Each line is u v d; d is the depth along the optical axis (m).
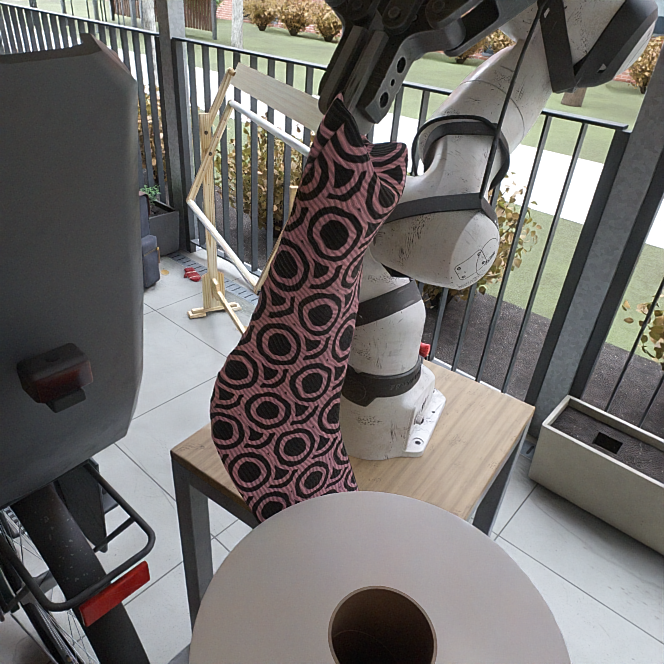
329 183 0.240
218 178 3.338
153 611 1.397
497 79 0.671
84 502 0.984
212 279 2.529
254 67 2.342
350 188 0.240
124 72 0.423
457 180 0.609
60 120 0.405
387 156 0.255
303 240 0.261
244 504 0.717
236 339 2.460
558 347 1.867
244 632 0.278
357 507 0.349
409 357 0.729
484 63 0.703
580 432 1.758
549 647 0.283
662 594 1.543
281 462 0.348
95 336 0.612
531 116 0.691
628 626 1.456
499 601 0.302
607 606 1.500
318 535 0.330
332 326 0.300
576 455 1.696
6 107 0.367
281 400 0.326
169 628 1.364
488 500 1.022
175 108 2.771
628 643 1.417
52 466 0.708
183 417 2.008
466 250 0.578
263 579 0.303
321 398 0.332
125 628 0.810
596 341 1.771
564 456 1.727
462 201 0.585
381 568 0.314
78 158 0.446
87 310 0.578
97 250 0.537
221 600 0.291
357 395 0.749
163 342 2.399
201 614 0.284
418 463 0.793
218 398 0.328
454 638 0.283
